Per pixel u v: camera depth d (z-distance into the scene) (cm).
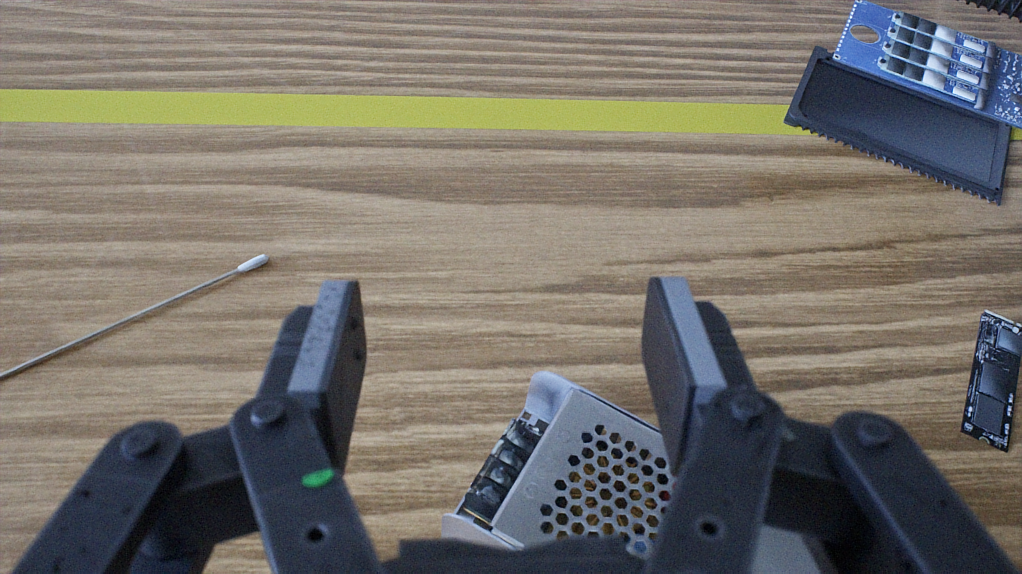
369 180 41.8
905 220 43.3
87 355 34.6
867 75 49.9
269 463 11.4
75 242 38.0
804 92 48.7
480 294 38.2
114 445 11.7
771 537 28.1
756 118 47.1
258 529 12.7
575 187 42.7
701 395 13.1
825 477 11.8
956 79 42.9
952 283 41.0
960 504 10.8
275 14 49.1
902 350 38.3
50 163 40.7
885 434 11.7
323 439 13.3
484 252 39.7
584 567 10.0
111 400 33.5
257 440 11.8
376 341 36.2
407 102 45.5
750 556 9.5
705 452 11.6
